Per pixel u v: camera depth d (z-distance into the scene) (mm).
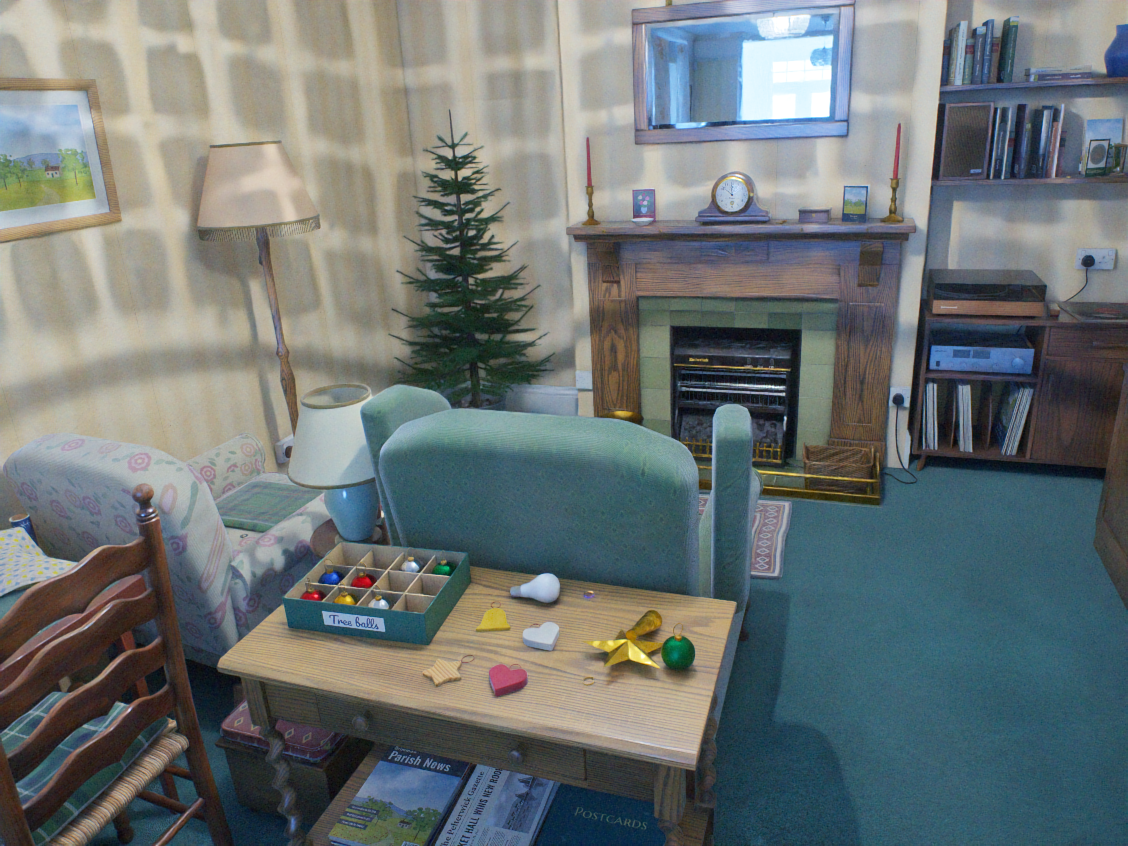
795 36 3322
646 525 1626
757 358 3749
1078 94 3377
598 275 3909
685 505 1595
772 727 2269
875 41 3246
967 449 3657
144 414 2841
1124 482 2771
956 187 3650
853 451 3674
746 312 3785
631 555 1681
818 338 3719
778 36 3342
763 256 3619
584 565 1738
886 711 2301
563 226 4319
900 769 2096
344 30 3784
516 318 4597
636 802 1725
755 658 2560
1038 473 3680
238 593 2206
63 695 1752
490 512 1742
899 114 3310
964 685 2382
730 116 3512
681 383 4004
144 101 2746
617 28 3548
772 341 3861
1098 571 2902
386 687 1411
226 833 1812
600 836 1648
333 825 1765
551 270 4428
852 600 2827
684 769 1295
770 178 3560
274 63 3347
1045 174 3347
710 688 1363
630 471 1576
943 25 3151
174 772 1789
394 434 1799
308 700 1506
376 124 4094
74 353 2561
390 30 4153
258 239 3000
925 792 2020
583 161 3803
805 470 3583
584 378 4159
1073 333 3326
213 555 2142
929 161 3334
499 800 1774
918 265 3487
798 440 3919
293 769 1928
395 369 4432
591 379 4145
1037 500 3437
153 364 2864
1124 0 3214
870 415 3718
